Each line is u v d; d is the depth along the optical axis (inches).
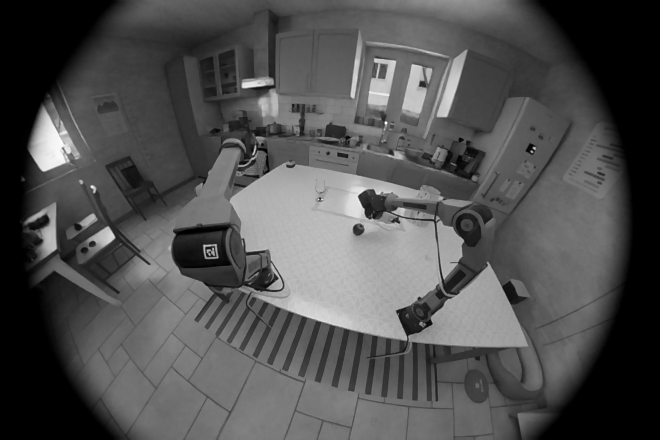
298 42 44.19
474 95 38.21
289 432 17.91
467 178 52.42
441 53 40.07
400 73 54.47
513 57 28.34
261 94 72.82
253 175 83.05
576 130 19.37
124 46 27.47
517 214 45.55
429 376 26.98
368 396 24.64
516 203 44.42
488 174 44.57
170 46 46.60
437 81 51.02
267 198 37.09
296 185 43.91
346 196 41.31
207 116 76.97
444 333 15.29
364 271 23.06
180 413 15.47
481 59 29.61
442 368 28.21
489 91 34.94
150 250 47.40
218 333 31.99
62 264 13.31
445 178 53.81
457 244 29.65
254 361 28.78
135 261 41.62
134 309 29.11
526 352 22.92
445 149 53.49
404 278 22.34
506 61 30.70
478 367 26.44
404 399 23.40
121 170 47.51
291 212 33.38
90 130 31.03
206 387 21.51
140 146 57.31
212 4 28.67
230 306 38.62
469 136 56.07
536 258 33.37
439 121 57.78
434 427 17.44
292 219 31.51
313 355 31.79
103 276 32.26
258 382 25.20
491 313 16.69
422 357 31.10
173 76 53.48
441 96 51.07
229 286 7.72
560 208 26.82
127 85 38.29
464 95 39.78
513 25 17.94
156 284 37.68
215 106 79.22
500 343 12.89
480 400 19.27
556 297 22.66
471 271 8.99
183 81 54.92
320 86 54.57
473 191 52.08
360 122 70.86
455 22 29.73
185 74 52.39
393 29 40.01
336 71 49.20
